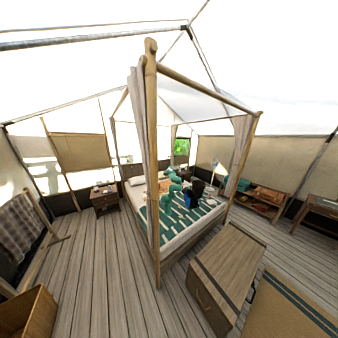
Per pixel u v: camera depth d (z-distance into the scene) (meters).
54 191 1.851
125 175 2.447
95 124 1.887
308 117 1.457
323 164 1.671
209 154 3.440
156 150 0.526
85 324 0.884
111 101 1.927
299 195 1.948
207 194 1.997
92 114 1.818
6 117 1.288
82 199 2.157
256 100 1.523
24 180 1.517
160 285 1.130
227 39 1.038
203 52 1.237
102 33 0.720
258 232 1.812
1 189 1.170
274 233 1.801
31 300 0.839
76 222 1.909
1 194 1.159
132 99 0.553
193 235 1.377
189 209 1.564
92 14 0.624
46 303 0.837
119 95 1.969
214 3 0.868
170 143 2.951
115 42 0.900
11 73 0.744
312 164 1.734
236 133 1.461
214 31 1.025
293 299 1.054
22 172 1.516
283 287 1.138
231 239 1.226
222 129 2.688
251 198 2.642
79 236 1.647
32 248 1.416
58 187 1.870
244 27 0.919
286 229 1.889
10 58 0.655
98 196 1.834
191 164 4.005
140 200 1.756
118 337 0.831
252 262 1.002
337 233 1.676
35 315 0.725
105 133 1.981
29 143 1.515
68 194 1.997
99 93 1.786
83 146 1.825
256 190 2.124
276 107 1.500
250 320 0.924
